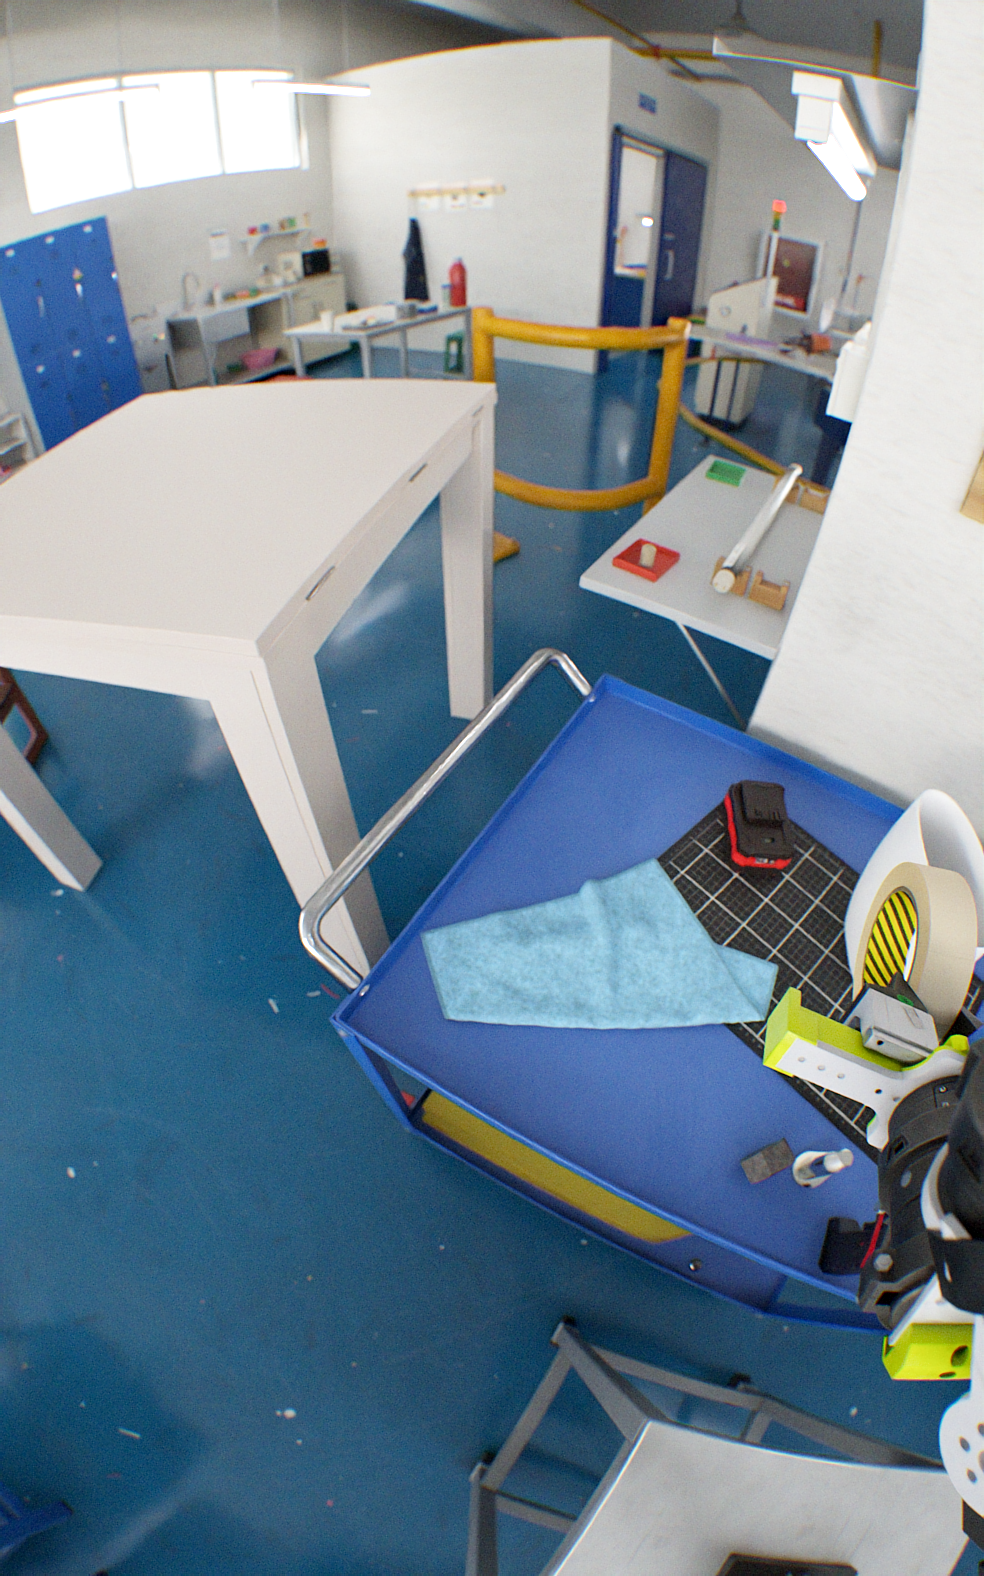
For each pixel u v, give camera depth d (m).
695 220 4.704
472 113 3.236
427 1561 0.670
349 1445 0.845
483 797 1.851
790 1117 0.586
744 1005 0.657
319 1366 0.955
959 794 0.773
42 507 0.992
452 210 4.062
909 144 0.319
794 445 3.837
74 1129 1.233
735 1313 1.008
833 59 2.819
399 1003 0.679
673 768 0.884
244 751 0.857
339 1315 1.029
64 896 1.634
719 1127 0.586
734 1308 1.015
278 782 0.894
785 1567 0.248
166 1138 1.245
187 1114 1.284
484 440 1.334
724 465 1.196
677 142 3.742
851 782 0.881
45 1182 1.141
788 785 0.865
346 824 1.081
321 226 4.496
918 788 0.812
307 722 0.856
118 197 2.875
